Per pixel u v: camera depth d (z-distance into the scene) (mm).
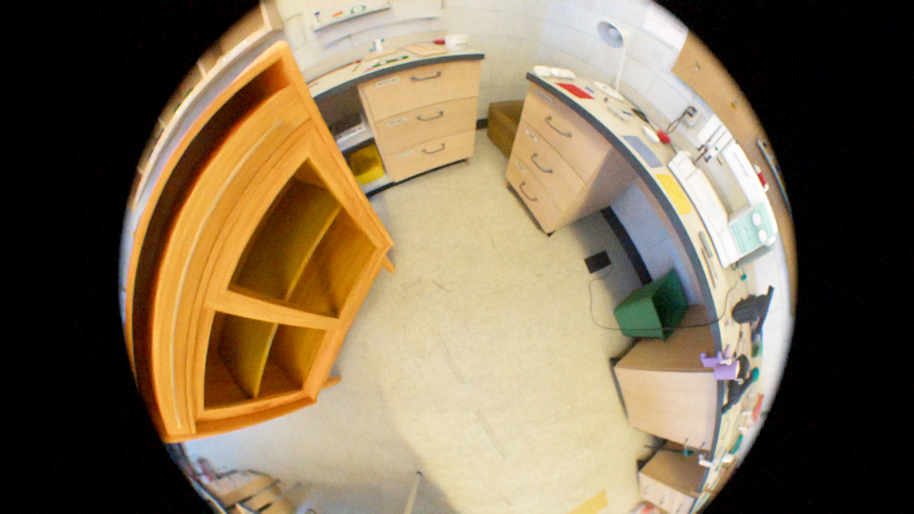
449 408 838
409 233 1084
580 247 1075
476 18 476
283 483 557
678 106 290
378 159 1067
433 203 1141
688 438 258
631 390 665
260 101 166
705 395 241
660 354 567
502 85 1007
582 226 1116
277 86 159
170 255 78
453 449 772
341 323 697
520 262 1042
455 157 1086
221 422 174
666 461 426
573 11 285
